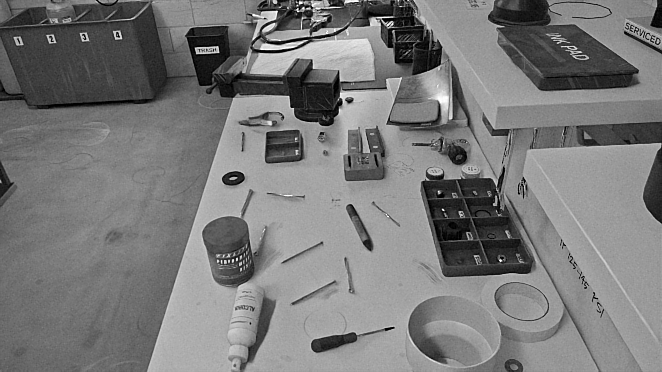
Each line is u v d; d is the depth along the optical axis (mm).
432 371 601
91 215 2610
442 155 1191
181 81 4066
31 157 3142
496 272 855
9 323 2022
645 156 296
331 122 1335
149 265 2278
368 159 1134
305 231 979
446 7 570
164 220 2551
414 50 1514
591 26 497
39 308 2085
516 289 819
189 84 4007
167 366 735
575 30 443
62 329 1987
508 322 746
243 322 740
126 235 2463
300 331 779
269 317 805
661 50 429
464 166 1101
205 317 810
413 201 1045
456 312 690
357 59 1705
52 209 2669
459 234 916
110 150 3173
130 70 3576
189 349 759
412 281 857
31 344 1931
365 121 1350
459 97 1393
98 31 3417
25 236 2487
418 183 1099
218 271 845
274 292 849
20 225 2563
